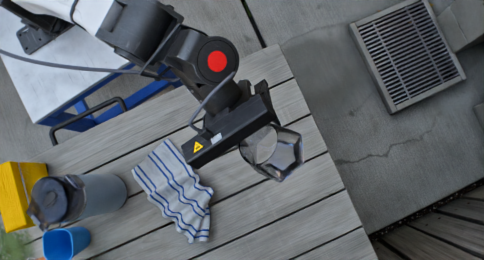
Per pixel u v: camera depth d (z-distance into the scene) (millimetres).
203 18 1470
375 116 1440
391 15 1418
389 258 1163
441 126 1437
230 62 478
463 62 1454
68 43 949
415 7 1467
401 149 1431
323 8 1471
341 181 867
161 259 856
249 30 1466
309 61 1456
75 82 941
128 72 482
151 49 496
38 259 854
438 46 1409
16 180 743
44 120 957
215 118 533
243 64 888
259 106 492
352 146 1432
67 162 873
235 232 860
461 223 1160
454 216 1290
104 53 946
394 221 1412
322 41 1462
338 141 1434
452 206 1376
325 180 868
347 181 1423
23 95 939
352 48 1459
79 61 945
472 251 935
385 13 1418
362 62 1455
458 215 1253
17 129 1442
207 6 1473
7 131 1441
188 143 519
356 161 1428
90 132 877
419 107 1442
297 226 861
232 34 1465
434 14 1417
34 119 935
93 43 948
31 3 530
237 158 872
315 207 863
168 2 1475
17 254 856
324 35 1463
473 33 1230
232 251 857
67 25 942
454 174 1423
